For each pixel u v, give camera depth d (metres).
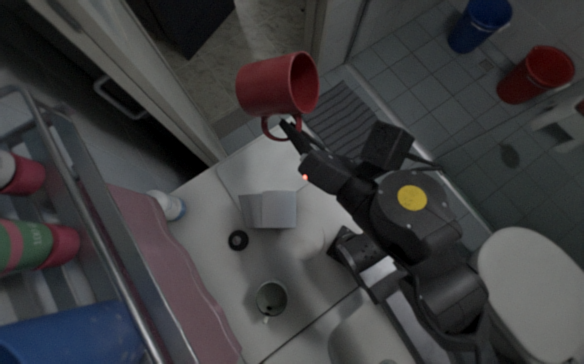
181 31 1.491
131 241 0.214
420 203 0.214
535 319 0.893
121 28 0.484
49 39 0.622
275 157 0.627
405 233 0.215
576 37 1.348
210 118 1.577
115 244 0.214
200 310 0.349
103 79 0.431
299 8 1.778
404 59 1.675
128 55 0.414
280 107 0.342
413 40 1.711
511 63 1.665
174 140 1.277
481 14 1.601
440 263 0.231
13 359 0.157
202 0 1.507
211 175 0.620
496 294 0.916
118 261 0.279
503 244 0.957
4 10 0.513
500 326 0.946
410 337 0.391
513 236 0.964
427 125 1.560
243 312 0.547
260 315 0.545
